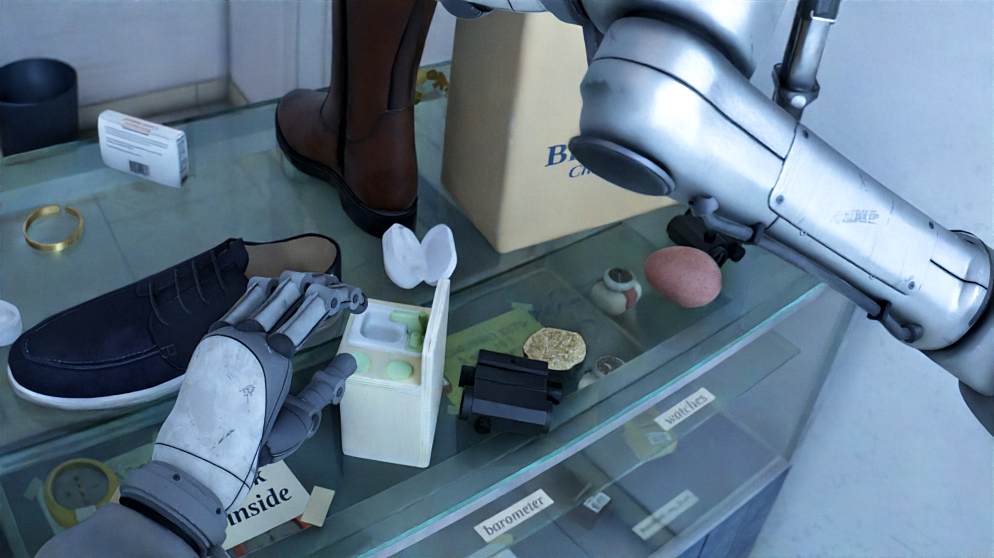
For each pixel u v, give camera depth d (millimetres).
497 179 843
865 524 1175
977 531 1041
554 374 701
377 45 770
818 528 1240
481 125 858
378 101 799
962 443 1046
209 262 640
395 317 600
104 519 359
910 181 1060
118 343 573
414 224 863
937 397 1067
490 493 609
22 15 2098
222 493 405
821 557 1244
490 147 848
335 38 812
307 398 497
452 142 915
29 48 2144
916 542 1113
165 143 813
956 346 451
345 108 826
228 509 408
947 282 444
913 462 1104
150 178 831
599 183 910
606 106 375
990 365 446
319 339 688
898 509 1130
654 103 366
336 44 812
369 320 620
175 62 2527
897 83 1054
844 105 1112
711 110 378
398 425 579
